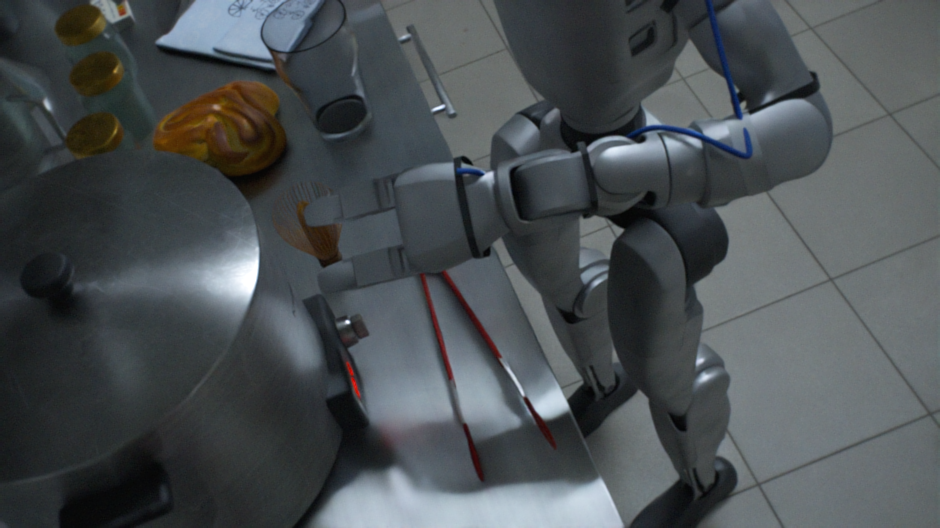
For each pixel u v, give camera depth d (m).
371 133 1.183
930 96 2.077
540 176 0.791
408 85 1.219
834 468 1.658
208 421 0.737
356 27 1.306
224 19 1.360
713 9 0.792
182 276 0.765
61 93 1.354
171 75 1.327
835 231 1.930
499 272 1.023
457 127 2.309
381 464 0.921
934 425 1.665
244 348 0.747
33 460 0.699
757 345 1.820
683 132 0.796
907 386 1.715
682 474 1.572
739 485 1.674
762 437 1.715
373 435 0.941
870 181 1.982
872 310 1.814
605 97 1.000
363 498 0.905
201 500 0.777
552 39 0.970
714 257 1.144
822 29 2.253
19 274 0.800
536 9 0.948
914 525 1.578
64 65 1.390
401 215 0.827
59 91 1.357
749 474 1.681
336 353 0.913
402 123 1.182
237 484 0.794
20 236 0.827
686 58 2.288
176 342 0.731
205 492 0.774
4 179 1.197
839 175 2.006
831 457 1.670
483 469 0.897
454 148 2.272
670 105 2.213
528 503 0.869
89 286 0.775
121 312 0.754
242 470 0.790
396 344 0.997
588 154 0.793
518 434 0.911
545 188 0.789
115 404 0.710
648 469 1.724
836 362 1.769
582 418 1.766
